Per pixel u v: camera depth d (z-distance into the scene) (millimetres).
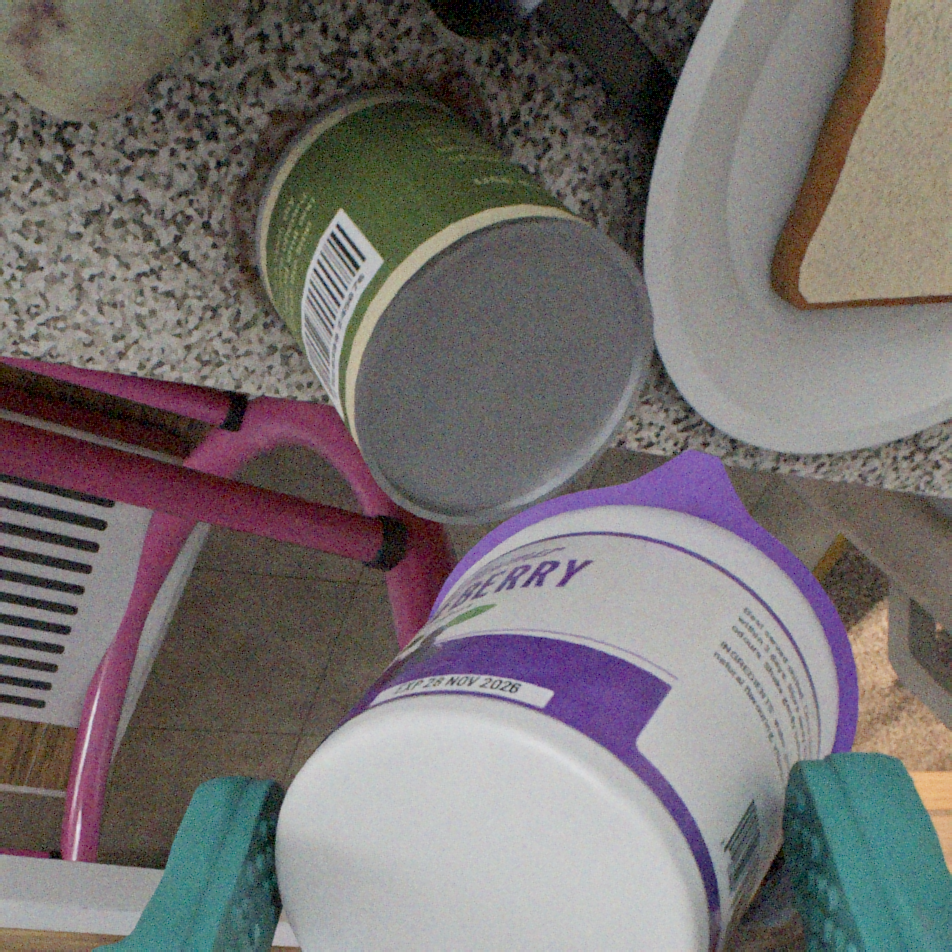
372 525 648
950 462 461
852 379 409
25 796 1758
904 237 361
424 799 118
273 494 621
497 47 308
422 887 124
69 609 1182
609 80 308
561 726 110
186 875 126
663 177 329
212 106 303
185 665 1631
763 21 311
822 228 352
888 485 463
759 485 1622
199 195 319
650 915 110
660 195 333
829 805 115
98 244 323
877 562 796
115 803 1817
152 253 328
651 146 338
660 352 372
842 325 399
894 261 367
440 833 119
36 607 1171
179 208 321
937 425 445
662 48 318
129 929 423
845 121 331
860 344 405
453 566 654
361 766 121
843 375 408
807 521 1696
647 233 341
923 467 460
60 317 336
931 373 411
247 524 619
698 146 328
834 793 116
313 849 131
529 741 109
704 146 330
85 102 245
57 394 1086
